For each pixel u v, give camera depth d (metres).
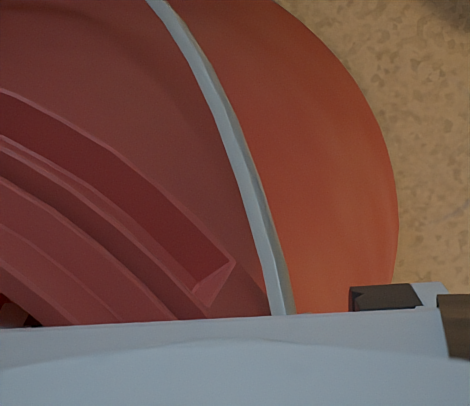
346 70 0.351
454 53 0.346
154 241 0.204
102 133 0.224
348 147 0.315
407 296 0.189
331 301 0.259
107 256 0.182
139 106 0.242
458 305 0.135
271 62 0.307
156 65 0.264
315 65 0.330
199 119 0.253
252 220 0.205
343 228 0.284
